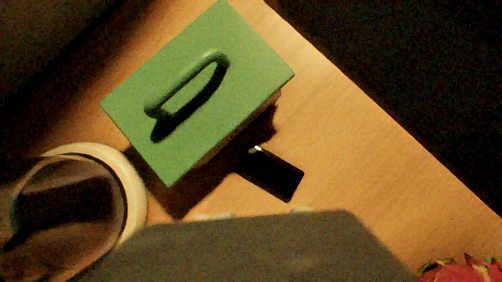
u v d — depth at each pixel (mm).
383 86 1180
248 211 251
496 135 1150
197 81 196
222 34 200
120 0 284
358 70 1189
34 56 249
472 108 1164
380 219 248
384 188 251
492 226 246
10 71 240
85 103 264
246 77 196
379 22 1210
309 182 253
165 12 272
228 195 252
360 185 251
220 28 200
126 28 271
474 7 1114
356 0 1222
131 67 267
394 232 247
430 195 249
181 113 194
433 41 1197
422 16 1210
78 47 270
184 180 255
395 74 1184
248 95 195
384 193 250
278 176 242
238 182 254
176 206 252
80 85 266
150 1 274
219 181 254
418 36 1200
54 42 254
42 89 266
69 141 260
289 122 259
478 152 1144
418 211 248
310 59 265
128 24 271
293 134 257
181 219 251
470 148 1146
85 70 267
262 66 197
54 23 240
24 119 263
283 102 261
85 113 263
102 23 272
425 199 249
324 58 265
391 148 254
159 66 198
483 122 1157
